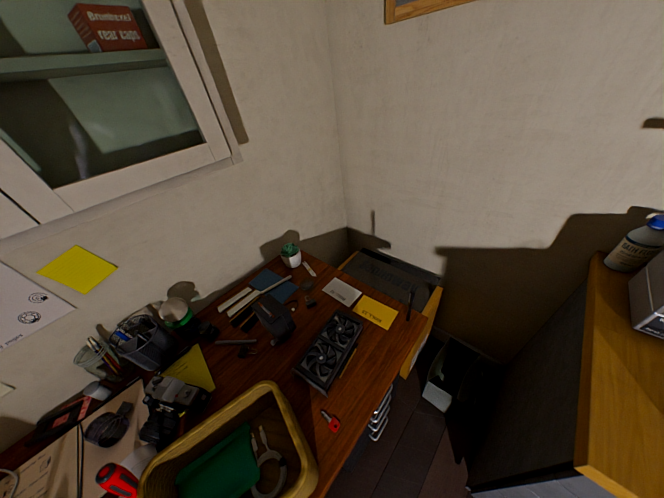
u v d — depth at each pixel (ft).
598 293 1.756
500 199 2.400
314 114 2.915
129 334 2.127
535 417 1.888
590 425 1.185
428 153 2.636
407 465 3.122
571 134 1.809
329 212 3.880
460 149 2.392
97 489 1.499
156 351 2.203
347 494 2.985
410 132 2.641
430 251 3.408
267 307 1.939
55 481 1.564
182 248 2.289
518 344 3.268
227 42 1.959
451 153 2.472
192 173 1.615
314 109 2.887
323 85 2.859
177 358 2.156
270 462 1.491
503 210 2.438
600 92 1.607
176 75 1.324
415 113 2.493
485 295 3.185
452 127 2.331
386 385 1.774
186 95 1.389
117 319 2.085
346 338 1.994
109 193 1.288
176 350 2.261
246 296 2.698
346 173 3.680
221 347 2.228
